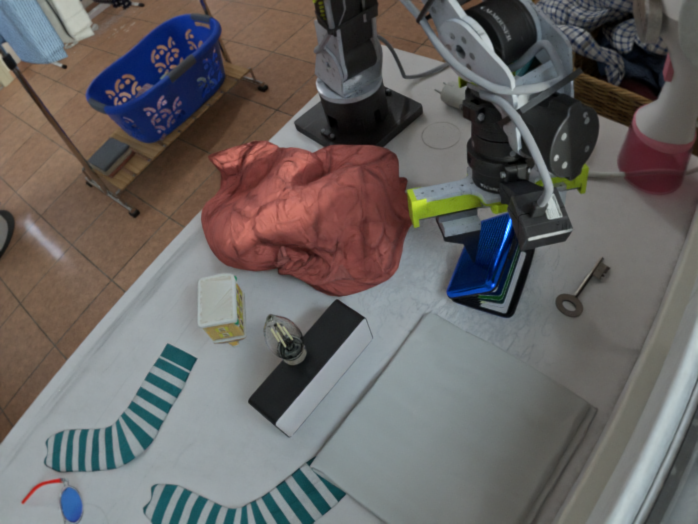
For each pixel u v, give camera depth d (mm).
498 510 455
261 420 560
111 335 658
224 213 609
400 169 718
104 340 655
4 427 1606
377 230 588
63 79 2819
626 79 809
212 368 605
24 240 2101
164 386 598
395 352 576
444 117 758
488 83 373
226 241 590
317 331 542
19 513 538
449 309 591
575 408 493
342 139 747
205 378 600
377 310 608
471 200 503
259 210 563
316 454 529
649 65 795
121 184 1954
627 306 549
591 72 894
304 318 620
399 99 773
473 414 511
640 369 395
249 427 558
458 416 513
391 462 500
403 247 648
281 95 2258
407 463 496
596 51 759
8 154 2518
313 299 631
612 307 553
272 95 2271
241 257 592
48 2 1416
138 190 2106
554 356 537
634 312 544
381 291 620
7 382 1708
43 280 1944
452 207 506
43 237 2082
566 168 400
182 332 640
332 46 620
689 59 355
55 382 634
